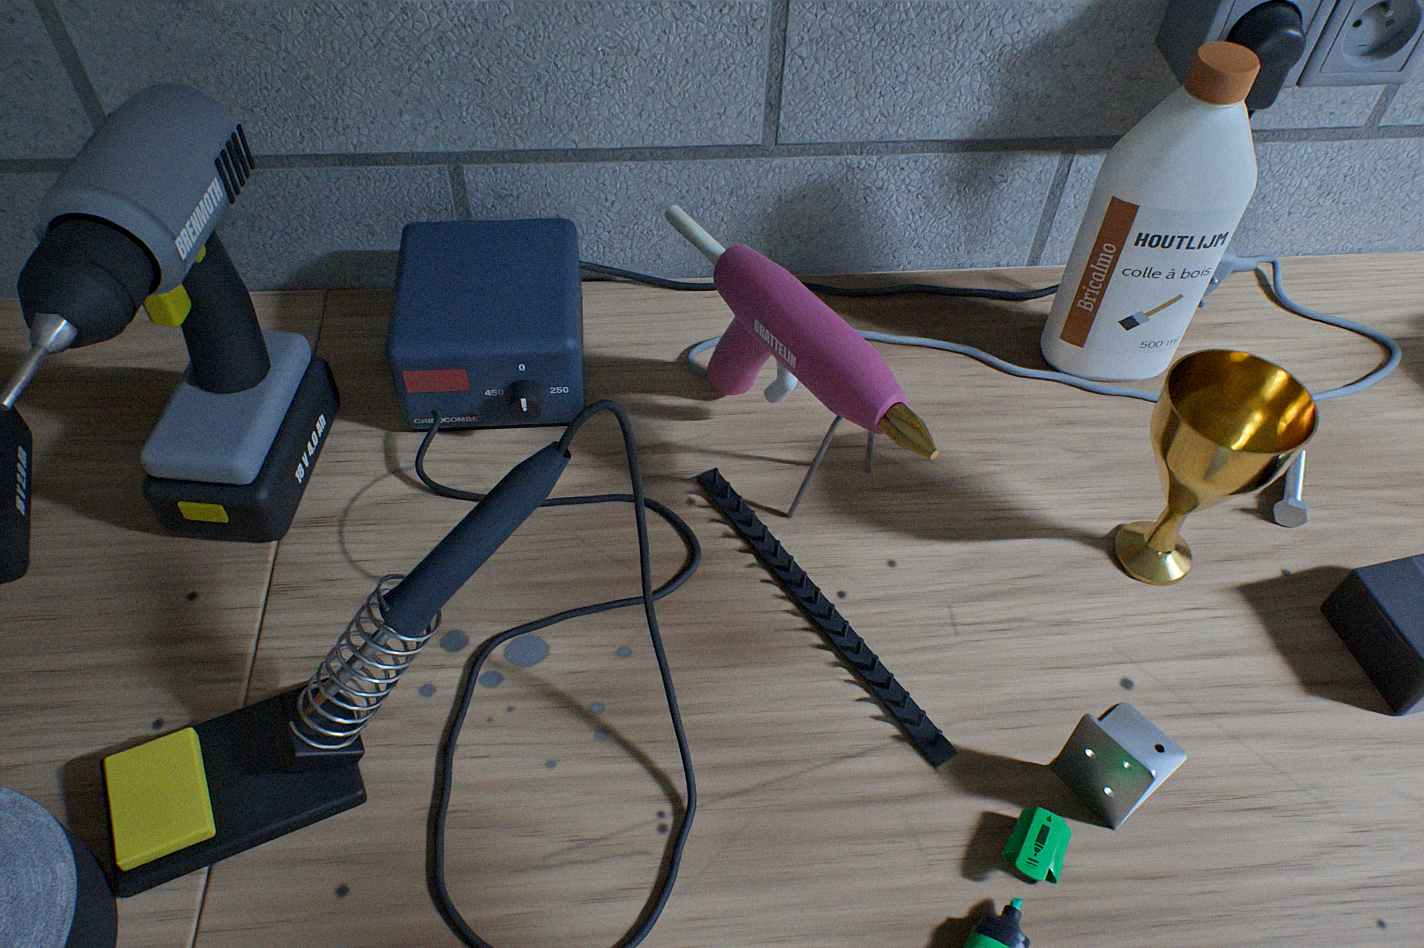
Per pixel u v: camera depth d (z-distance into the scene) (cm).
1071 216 77.8
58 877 46.7
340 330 74.1
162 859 50.4
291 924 49.9
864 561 63.5
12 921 45.6
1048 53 67.9
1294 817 54.6
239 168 54.4
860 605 61.6
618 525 64.5
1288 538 65.5
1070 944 50.4
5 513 59.3
